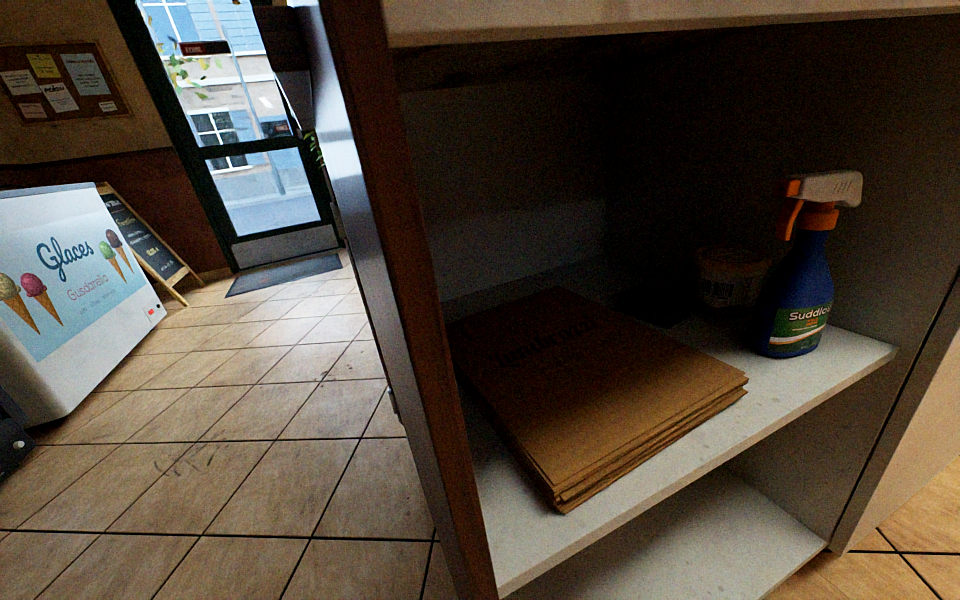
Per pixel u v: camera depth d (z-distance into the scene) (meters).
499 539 0.296
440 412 0.166
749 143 0.528
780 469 0.627
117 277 1.870
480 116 0.653
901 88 0.381
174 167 2.714
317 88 0.210
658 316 0.546
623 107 0.715
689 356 0.422
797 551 0.582
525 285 0.770
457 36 0.122
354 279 2.536
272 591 0.746
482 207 0.716
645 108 0.670
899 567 0.639
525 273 0.815
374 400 1.272
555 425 0.354
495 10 0.117
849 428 0.513
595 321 0.524
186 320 2.256
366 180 0.119
